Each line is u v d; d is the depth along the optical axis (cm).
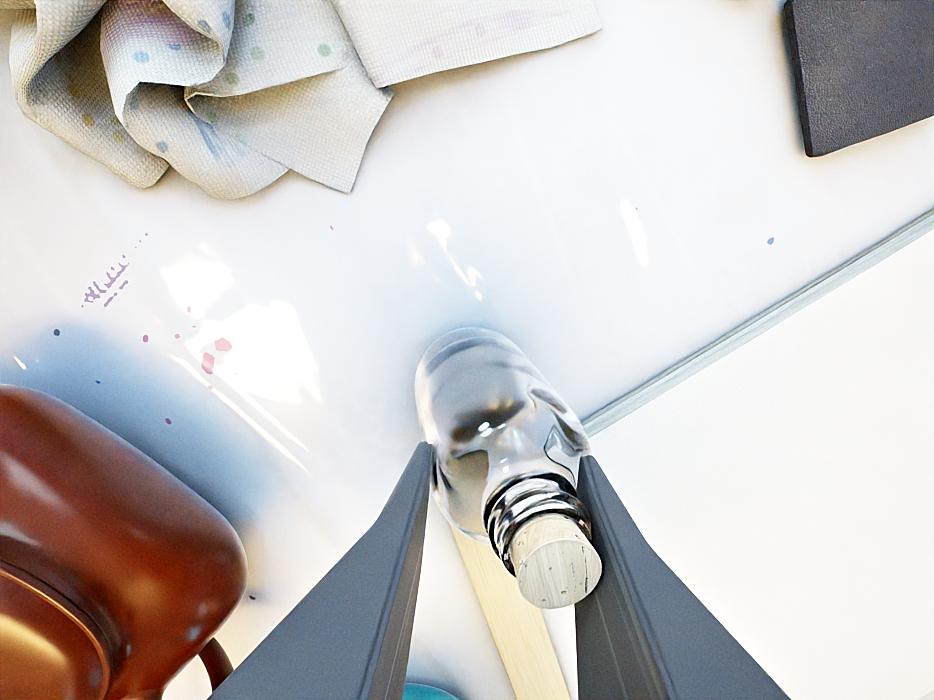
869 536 22.1
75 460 13.7
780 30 16.9
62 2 11.8
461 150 16.8
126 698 14.6
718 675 7.1
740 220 18.6
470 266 17.9
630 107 17.0
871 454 20.9
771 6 16.6
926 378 20.1
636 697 7.9
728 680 7.1
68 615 12.5
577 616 11.1
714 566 21.5
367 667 7.0
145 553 13.9
